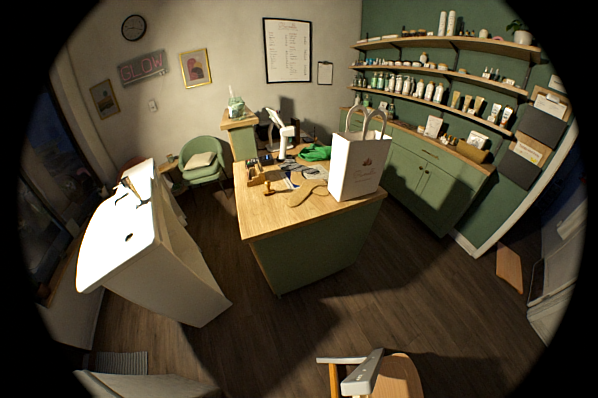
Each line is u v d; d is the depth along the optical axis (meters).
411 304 0.891
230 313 0.892
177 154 1.688
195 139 1.622
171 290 0.528
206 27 0.976
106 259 0.316
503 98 0.568
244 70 1.439
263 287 1.055
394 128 1.413
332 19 1.307
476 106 0.729
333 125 2.350
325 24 1.336
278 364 0.669
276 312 0.920
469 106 0.849
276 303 0.968
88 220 0.863
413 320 0.803
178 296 0.568
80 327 0.410
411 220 1.524
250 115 0.892
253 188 0.696
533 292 0.563
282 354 0.716
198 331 0.766
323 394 0.534
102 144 1.091
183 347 0.664
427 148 1.145
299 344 0.764
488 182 0.883
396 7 0.915
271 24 1.182
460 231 1.222
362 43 1.352
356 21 1.376
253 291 1.028
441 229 1.183
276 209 0.591
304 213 0.574
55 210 0.522
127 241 0.517
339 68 1.787
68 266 0.512
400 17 0.957
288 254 0.647
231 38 1.154
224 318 0.861
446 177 1.047
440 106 0.946
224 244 1.335
